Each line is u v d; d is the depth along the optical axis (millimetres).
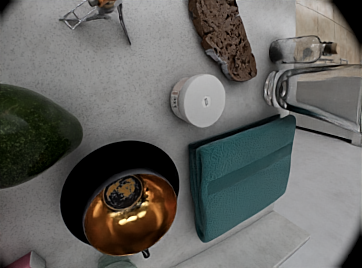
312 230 378
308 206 453
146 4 187
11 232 183
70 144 147
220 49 225
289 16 288
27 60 153
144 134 227
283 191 351
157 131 234
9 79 150
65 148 139
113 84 195
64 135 133
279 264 307
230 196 274
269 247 337
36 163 110
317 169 619
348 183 517
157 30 200
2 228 177
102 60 184
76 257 229
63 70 170
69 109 182
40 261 198
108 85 193
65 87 175
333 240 340
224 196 268
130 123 215
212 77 198
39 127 107
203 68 239
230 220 292
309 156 718
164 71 217
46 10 148
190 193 289
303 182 556
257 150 273
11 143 91
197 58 232
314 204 457
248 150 264
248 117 303
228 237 372
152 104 221
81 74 178
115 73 193
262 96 305
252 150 268
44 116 113
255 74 261
